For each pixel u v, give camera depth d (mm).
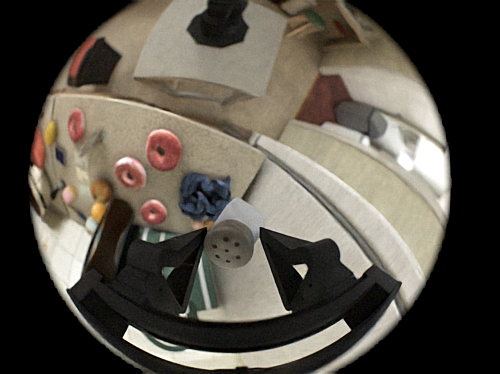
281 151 330
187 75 260
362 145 512
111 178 213
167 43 158
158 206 291
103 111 123
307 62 816
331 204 184
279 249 71
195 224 326
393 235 63
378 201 383
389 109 575
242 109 1034
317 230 187
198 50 215
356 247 113
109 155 184
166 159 229
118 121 158
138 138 201
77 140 97
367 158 483
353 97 1129
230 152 295
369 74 345
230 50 240
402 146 703
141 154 223
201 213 329
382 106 678
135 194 266
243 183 359
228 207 118
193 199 297
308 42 624
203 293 247
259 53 263
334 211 178
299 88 1015
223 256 83
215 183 298
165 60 200
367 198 454
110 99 119
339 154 680
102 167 186
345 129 1051
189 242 70
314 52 719
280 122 1210
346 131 1028
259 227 113
